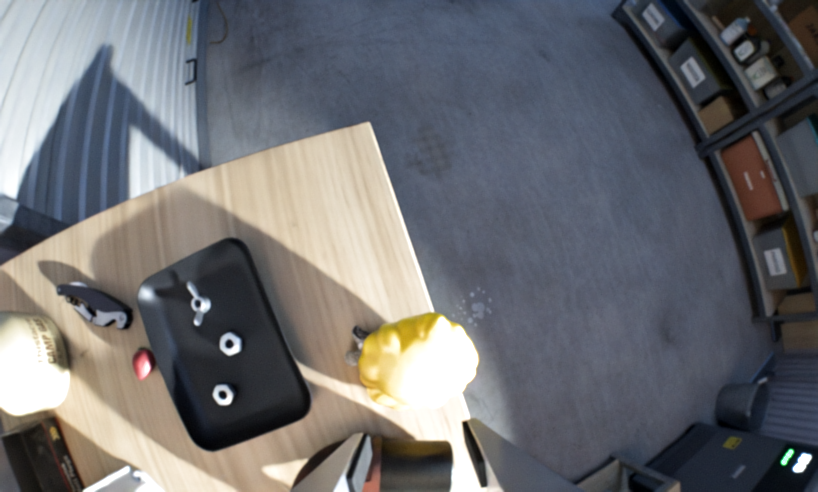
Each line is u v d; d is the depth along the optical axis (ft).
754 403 3.538
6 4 0.618
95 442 0.659
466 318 3.855
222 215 0.890
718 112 4.366
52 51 1.115
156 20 2.667
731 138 4.176
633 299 4.176
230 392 0.750
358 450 0.292
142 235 0.843
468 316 3.863
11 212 0.816
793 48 2.317
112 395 0.715
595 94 4.952
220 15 4.504
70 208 1.339
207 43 4.337
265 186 0.925
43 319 0.671
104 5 1.603
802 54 2.255
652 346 4.055
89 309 0.756
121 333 0.767
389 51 4.610
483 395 3.669
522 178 4.360
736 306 4.443
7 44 0.710
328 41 4.545
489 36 4.941
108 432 0.681
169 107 3.067
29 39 0.880
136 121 2.315
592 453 3.616
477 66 4.733
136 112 2.321
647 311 4.165
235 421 0.757
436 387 0.718
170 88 3.127
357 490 0.238
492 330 3.857
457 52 4.757
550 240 4.207
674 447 3.547
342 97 4.328
